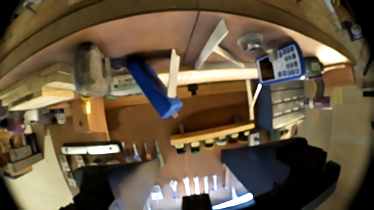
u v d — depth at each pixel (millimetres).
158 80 256
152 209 747
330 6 237
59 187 646
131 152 720
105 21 97
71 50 119
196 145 684
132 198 58
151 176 90
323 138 1097
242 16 119
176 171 763
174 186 728
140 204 63
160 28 137
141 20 112
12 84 100
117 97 704
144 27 128
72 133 653
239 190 843
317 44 161
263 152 55
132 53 194
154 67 302
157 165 107
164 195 757
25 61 79
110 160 657
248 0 120
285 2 163
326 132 1111
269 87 662
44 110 484
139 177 73
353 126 721
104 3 95
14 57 70
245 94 814
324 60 271
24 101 115
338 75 346
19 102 112
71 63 154
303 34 138
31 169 567
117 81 286
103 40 129
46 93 132
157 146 693
